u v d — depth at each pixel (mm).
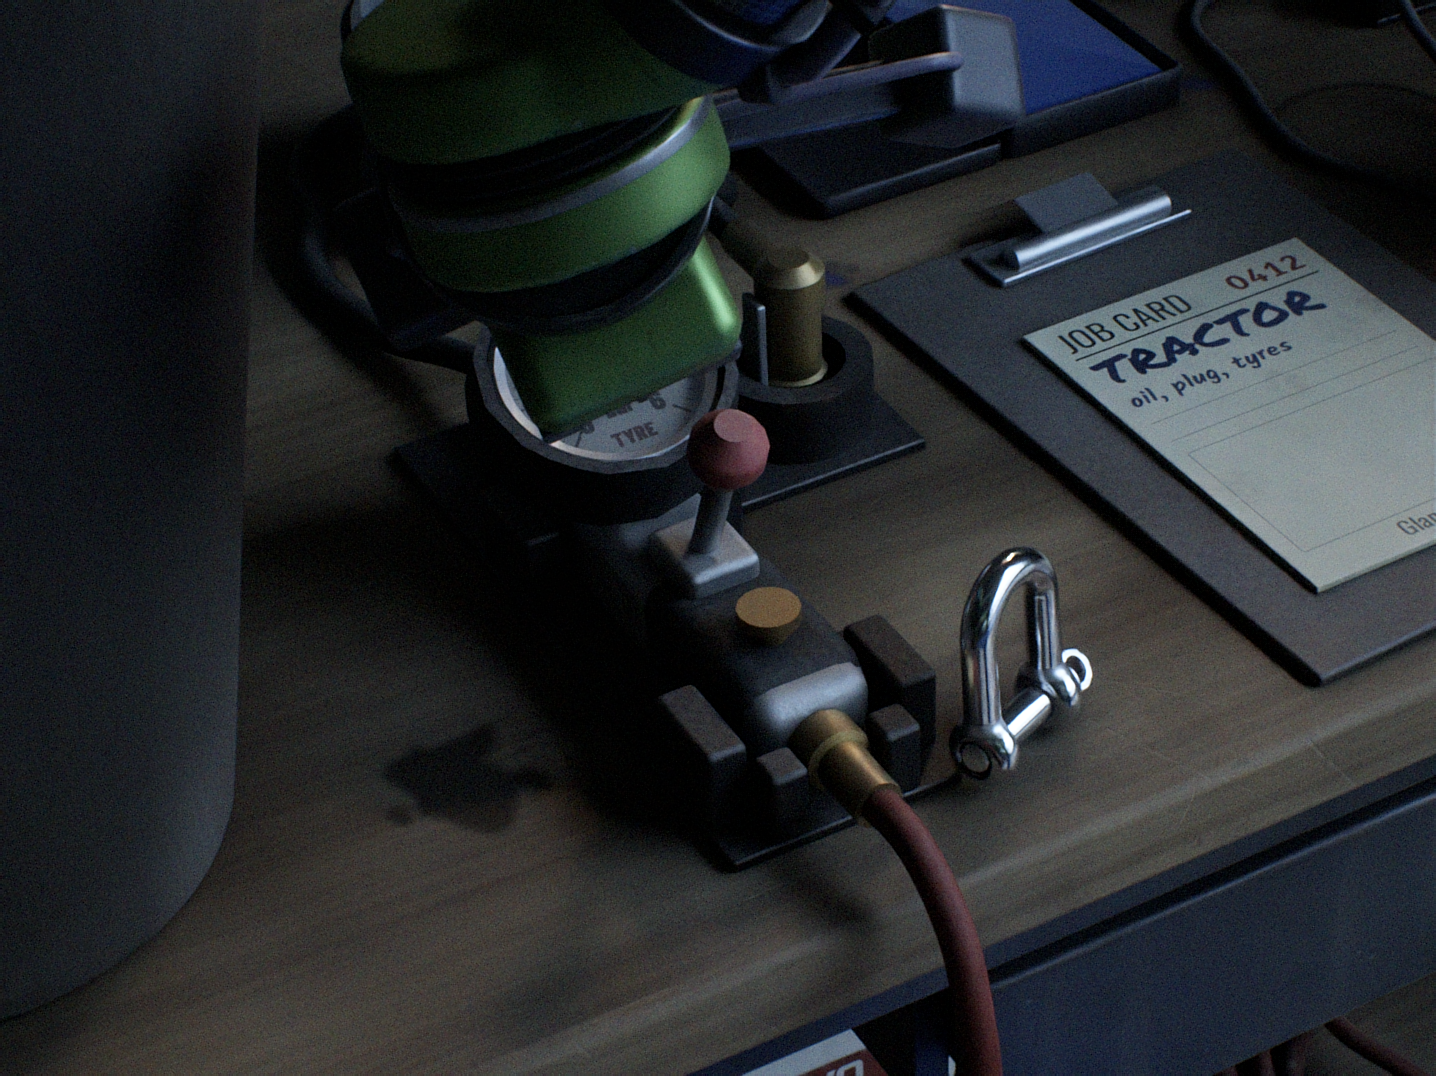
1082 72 1150
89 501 751
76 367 729
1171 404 1006
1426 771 963
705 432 854
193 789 836
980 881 856
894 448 996
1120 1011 948
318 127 1147
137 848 821
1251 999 977
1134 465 986
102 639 776
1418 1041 1599
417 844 871
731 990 830
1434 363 1018
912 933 853
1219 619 934
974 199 1113
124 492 760
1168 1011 960
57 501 744
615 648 926
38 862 797
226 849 872
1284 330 1035
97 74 694
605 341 714
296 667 931
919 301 1058
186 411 770
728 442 851
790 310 975
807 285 972
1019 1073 940
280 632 943
